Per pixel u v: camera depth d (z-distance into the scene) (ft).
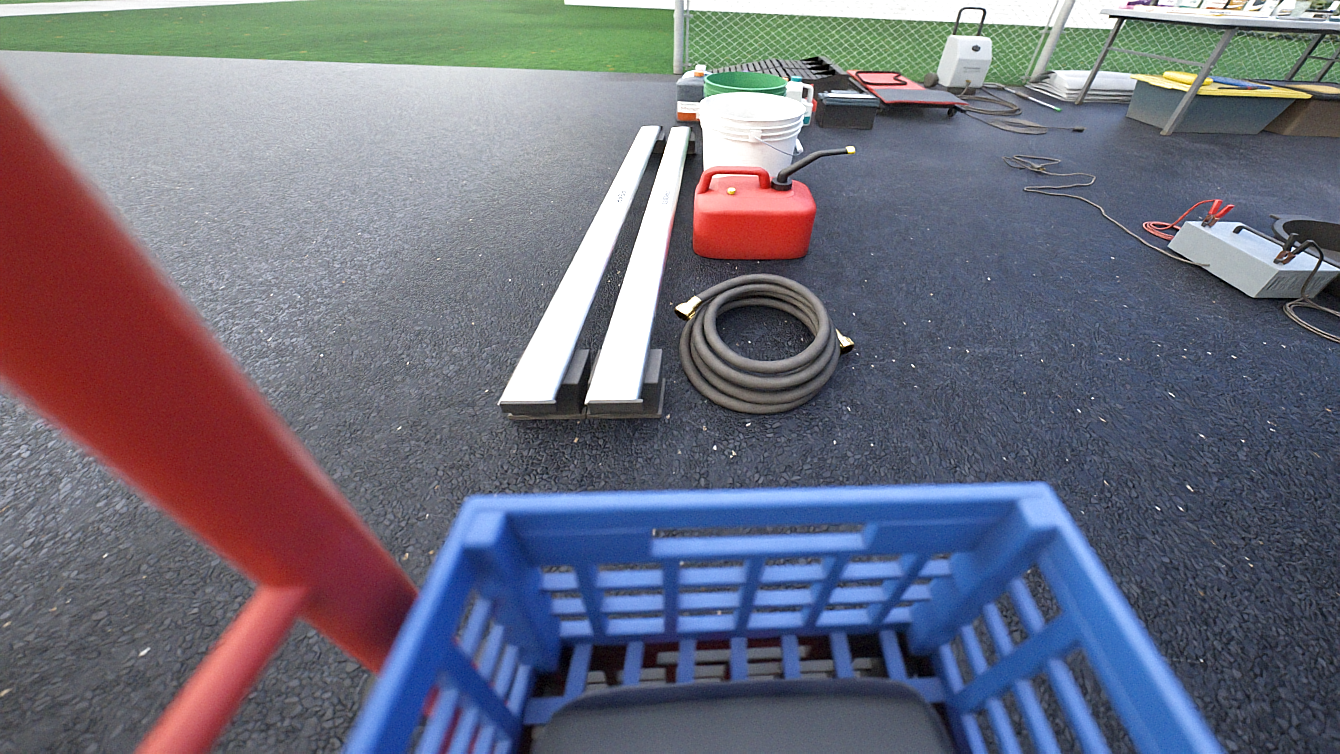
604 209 3.497
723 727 0.761
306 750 1.225
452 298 2.909
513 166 4.884
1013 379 2.512
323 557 0.476
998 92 9.663
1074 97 9.197
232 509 0.388
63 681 1.319
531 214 3.949
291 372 2.335
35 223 0.257
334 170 4.584
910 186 4.883
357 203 3.986
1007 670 0.736
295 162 4.719
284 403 2.171
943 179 5.105
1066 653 0.647
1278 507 1.938
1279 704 1.391
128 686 1.316
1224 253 3.477
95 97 6.436
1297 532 1.849
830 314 2.936
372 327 2.647
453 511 1.776
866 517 0.688
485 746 0.711
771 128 3.868
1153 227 4.149
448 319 2.735
